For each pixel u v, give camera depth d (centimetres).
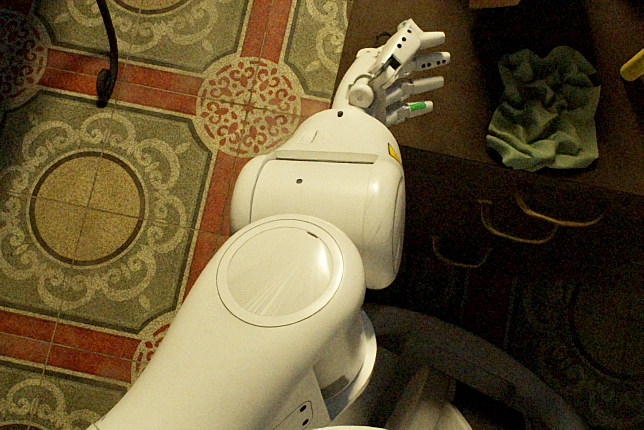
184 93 164.7
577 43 65.3
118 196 160.0
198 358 30.9
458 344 121.5
